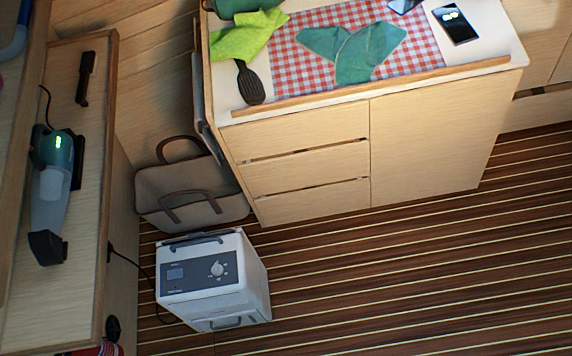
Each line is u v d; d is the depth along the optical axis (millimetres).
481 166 1733
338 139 1465
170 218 1875
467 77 1275
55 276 1198
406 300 1778
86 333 1117
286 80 1335
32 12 1159
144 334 1860
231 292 1443
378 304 1785
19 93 992
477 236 1852
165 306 1475
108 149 1347
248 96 1300
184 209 1831
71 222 1266
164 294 1441
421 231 1894
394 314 1760
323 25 1414
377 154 1569
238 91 1343
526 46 1546
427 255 1846
